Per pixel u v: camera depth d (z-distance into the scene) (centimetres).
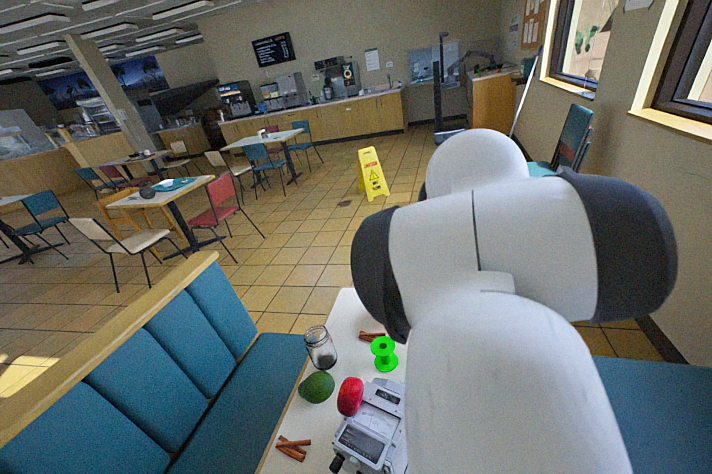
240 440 104.7
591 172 214.3
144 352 97.7
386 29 630.0
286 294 247.6
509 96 450.5
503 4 551.6
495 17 580.3
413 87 655.3
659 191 147.4
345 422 58.9
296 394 83.0
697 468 79.3
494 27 588.1
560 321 15.0
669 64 153.9
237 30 700.6
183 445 117.7
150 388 98.5
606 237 17.4
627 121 171.9
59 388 78.6
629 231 17.2
